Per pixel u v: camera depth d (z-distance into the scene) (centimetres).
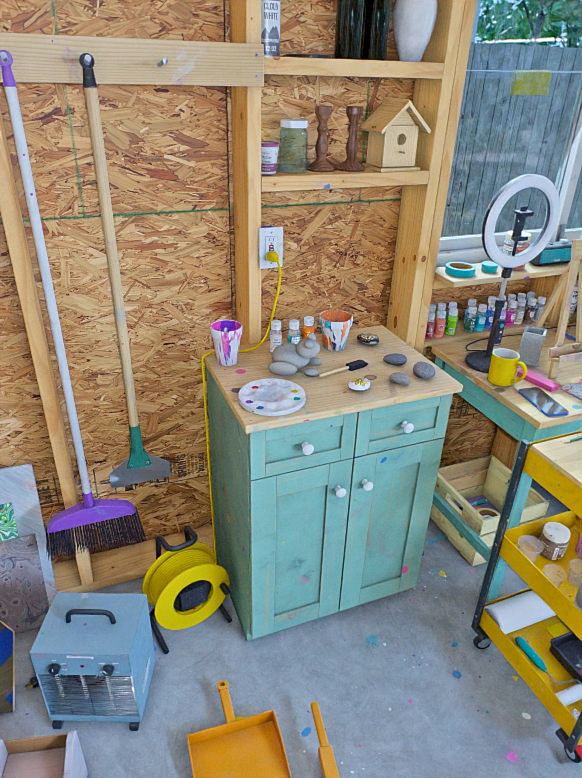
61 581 196.4
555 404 165.1
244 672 172.7
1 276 153.4
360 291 198.1
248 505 150.8
